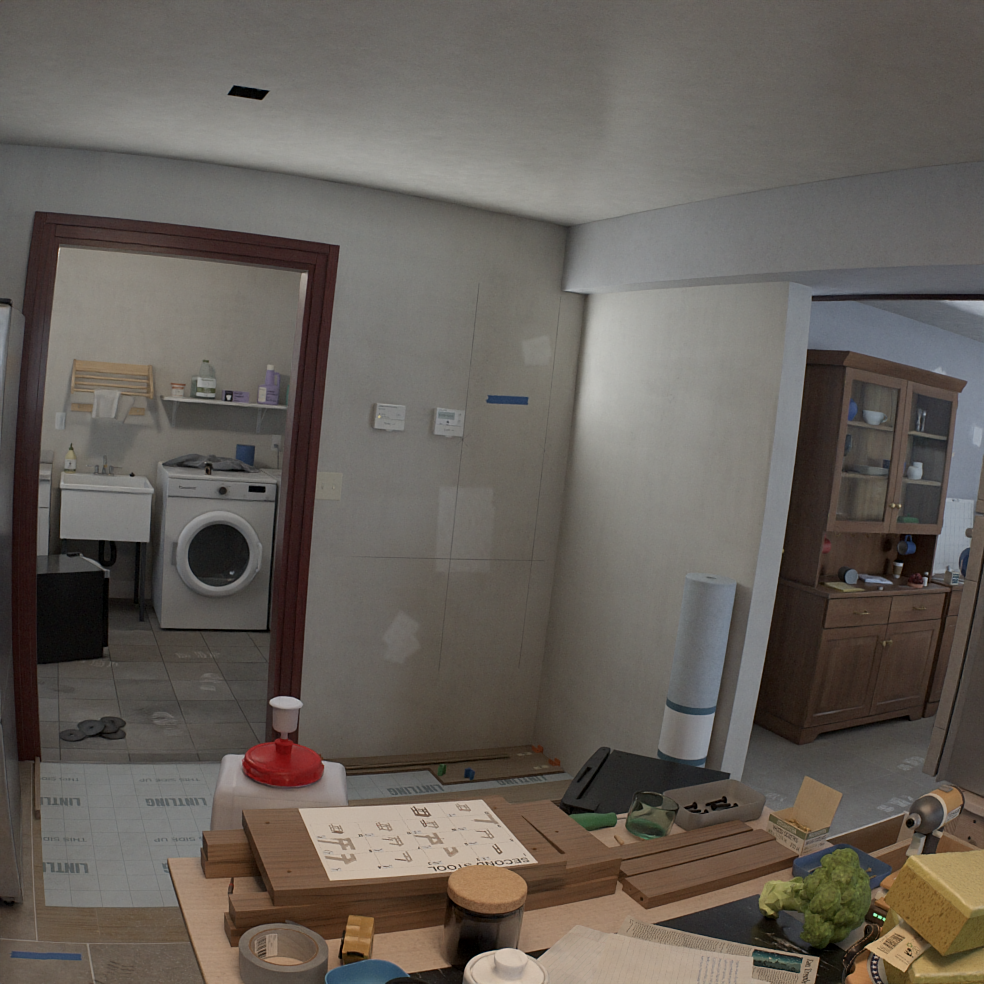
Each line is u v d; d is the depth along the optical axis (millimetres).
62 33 1830
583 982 1030
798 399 2968
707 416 3263
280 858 1126
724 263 3003
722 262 3013
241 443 6270
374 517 3782
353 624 3807
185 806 3188
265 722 4180
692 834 1451
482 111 2406
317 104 2454
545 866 1197
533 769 3965
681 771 2800
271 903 1052
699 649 2990
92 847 2738
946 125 1835
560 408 4087
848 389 4440
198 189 3278
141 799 3174
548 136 2584
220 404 6167
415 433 3807
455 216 3744
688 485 3346
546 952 1101
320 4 1711
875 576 5043
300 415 3576
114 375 5821
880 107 1844
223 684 4621
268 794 2400
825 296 3053
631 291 3731
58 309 5588
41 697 3989
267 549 5631
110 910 2388
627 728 3596
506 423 3982
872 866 1344
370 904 1100
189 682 4571
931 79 1593
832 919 1079
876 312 4919
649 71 1928
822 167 2437
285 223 3446
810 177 2568
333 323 3590
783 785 3961
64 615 4515
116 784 3255
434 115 2488
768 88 1896
